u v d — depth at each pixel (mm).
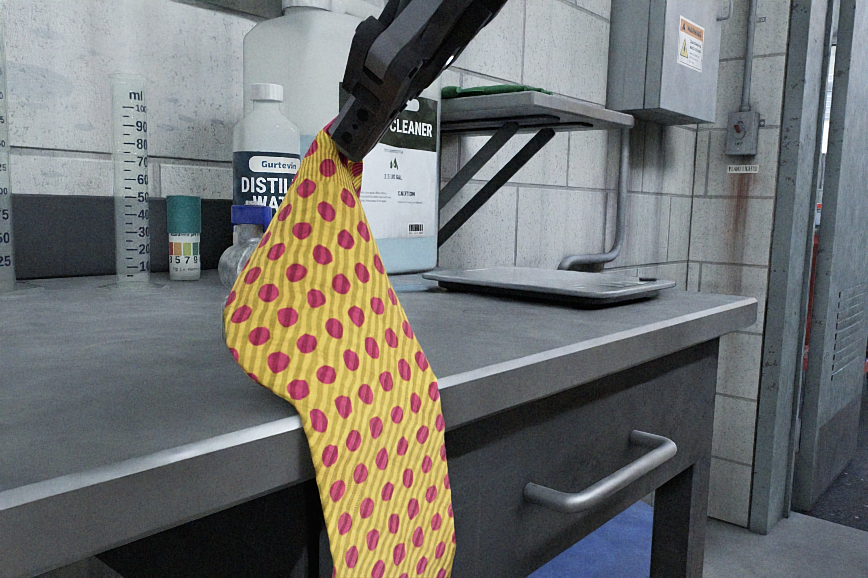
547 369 446
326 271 334
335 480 305
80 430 275
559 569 1058
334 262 337
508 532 467
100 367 377
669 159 2103
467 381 384
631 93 1731
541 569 1058
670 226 2156
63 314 543
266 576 383
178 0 908
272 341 314
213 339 460
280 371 308
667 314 623
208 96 953
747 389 2188
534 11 1506
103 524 238
